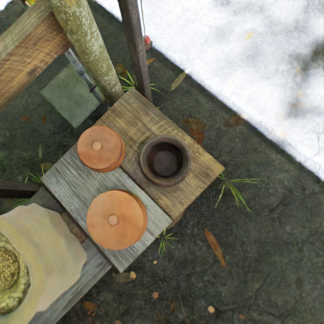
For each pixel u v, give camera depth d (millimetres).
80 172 1036
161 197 962
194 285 1272
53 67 1654
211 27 1521
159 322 1265
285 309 1188
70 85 1602
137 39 888
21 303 741
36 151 1560
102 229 853
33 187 1436
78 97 1577
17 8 1797
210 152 1383
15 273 784
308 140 1311
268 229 1264
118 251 951
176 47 1534
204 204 1337
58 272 801
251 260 1251
